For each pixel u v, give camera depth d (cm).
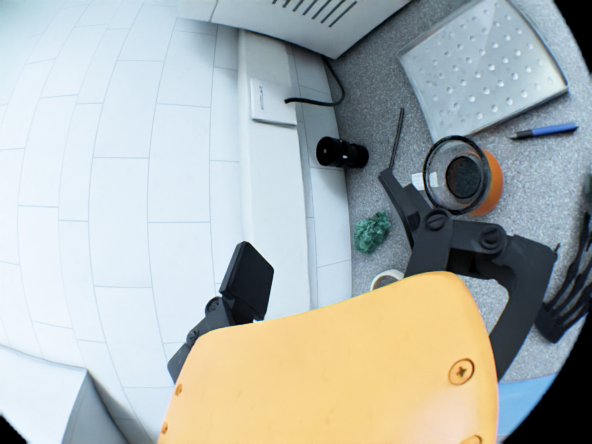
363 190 43.6
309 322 5.3
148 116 32.4
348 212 47.3
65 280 22.2
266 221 33.7
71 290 22.3
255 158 34.7
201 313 31.0
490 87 16.9
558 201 8.0
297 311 33.3
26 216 20.2
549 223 9.4
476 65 18.1
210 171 35.8
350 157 39.6
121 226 28.3
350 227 46.7
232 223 35.9
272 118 36.1
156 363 25.6
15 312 14.7
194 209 33.7
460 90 22.1
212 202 35.1
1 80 16.6
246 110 35.6
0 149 17.6
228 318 8.6
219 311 9.2
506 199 16.8
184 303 30.2
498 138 17.5
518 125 13.9
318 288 40.9
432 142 28.7
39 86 22.4
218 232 34.7
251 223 32.8
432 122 28.0
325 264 42.4
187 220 32.9
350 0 28.1
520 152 14.2
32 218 20.8
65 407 8.3
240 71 39.3
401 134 34.5
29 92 21.1
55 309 19.9
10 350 10.3
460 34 18.7
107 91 29.4
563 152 6.8
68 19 24.6
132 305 26.6
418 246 5.6
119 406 19.3
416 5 24.6
